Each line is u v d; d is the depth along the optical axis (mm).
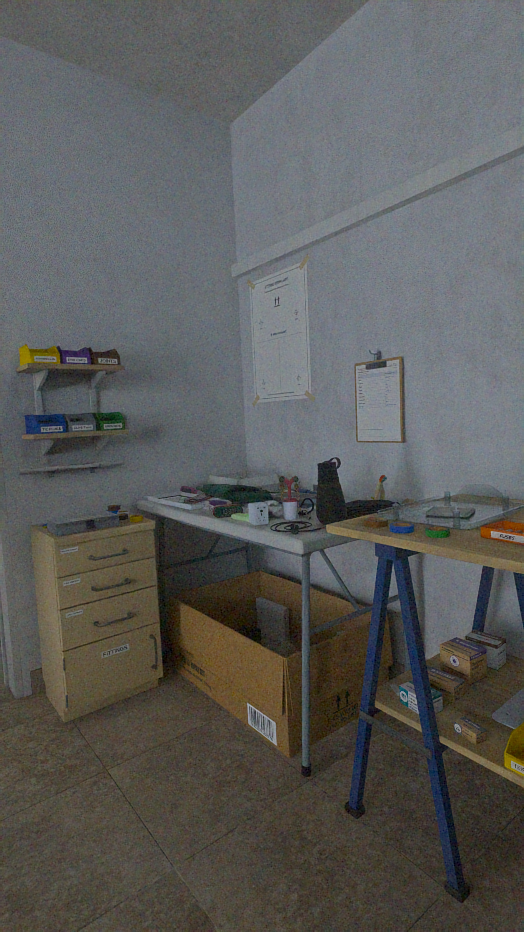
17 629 2016
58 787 1521
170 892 1166
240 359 2620
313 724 1657
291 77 2156
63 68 2038
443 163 1601
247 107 2393
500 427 1573
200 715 1853
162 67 2101
